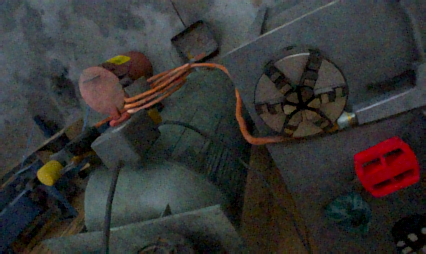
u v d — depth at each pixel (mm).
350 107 388
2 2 1373
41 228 1830
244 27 1189
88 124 1701
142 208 471
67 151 543
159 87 688
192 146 576
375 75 356
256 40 369
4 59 1584
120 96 1112
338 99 328
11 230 833
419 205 449
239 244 409
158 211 469
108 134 394
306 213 515
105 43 1377
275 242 766
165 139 577
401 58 335
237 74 400
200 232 414
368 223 453
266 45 369
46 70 1553
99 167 557
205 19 1207
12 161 2139
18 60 1563
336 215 464
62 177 1096
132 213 477
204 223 400
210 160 570
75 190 2114
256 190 1018
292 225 789
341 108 333
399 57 335
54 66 1525
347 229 473
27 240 1576
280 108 334
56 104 1676
